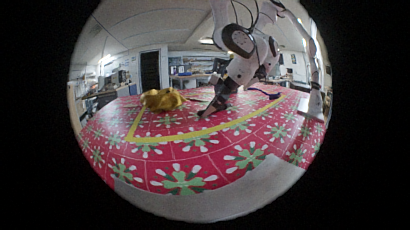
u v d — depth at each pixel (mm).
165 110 423
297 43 1300
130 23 1218
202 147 189
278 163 57
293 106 273
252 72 259
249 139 188
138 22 1385
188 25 2356
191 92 825
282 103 357
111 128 189
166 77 4017
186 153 169
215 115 360
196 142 209
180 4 1195
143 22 1503
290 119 191
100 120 194
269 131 191
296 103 287
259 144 157
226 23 284
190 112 403
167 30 2432
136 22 1334
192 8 1417
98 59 1731
